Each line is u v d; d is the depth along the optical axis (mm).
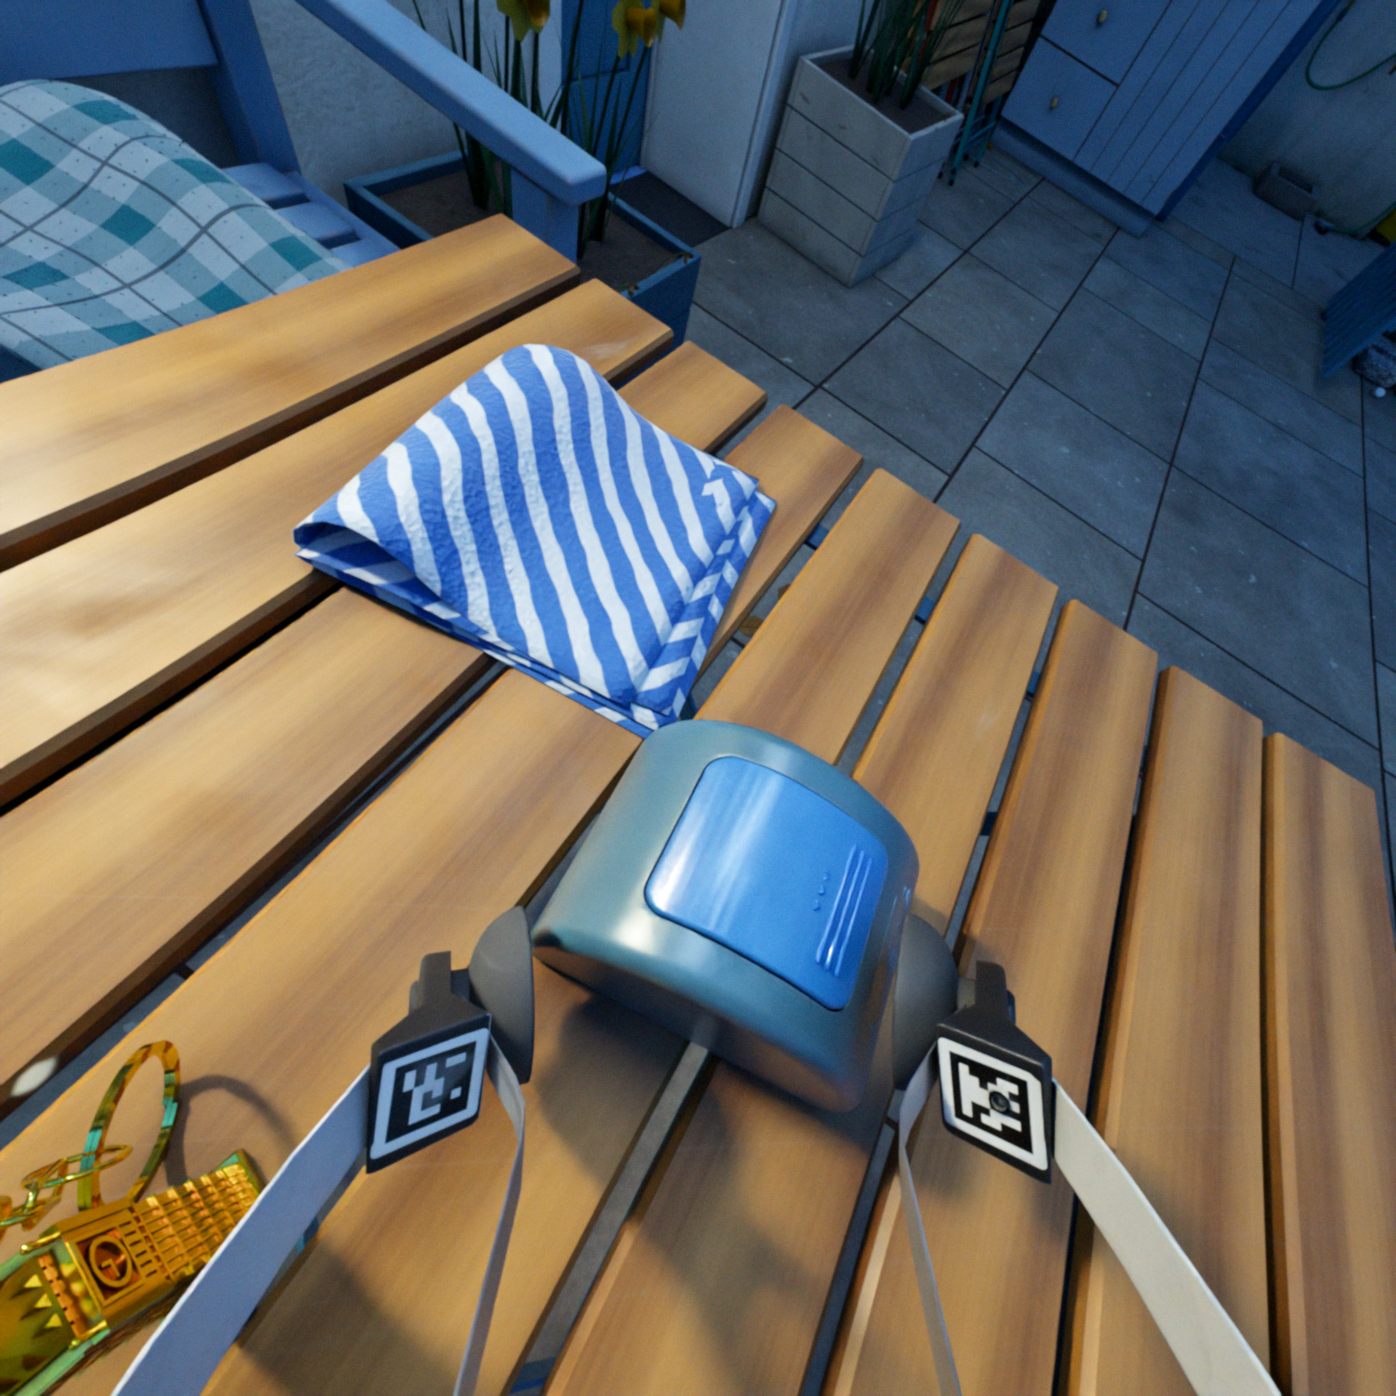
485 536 228
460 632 220
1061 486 1794
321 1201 92
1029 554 1594
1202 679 1555
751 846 151
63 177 563
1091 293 2543
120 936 157
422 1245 147
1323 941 271
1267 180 3885
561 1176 159
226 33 697
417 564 208
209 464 231
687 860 149
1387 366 2892
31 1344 85
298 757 188
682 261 1065
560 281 340
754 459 313
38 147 559
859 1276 172
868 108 1678
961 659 289
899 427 1697
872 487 330
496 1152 158
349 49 860
